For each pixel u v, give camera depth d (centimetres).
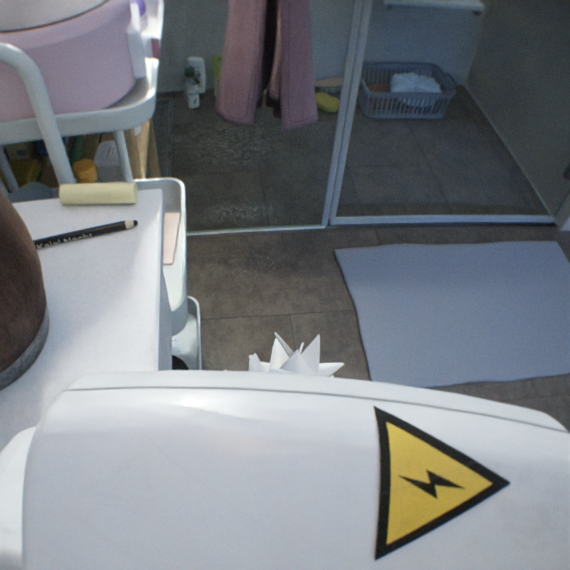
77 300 36.8
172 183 82.1
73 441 5.0
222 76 91.0
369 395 5.4
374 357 122.3
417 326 127.8
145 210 41.9
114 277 38.0
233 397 5.3
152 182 81.9
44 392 32.7
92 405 5.3
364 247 141.9
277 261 140.3
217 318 130.0
